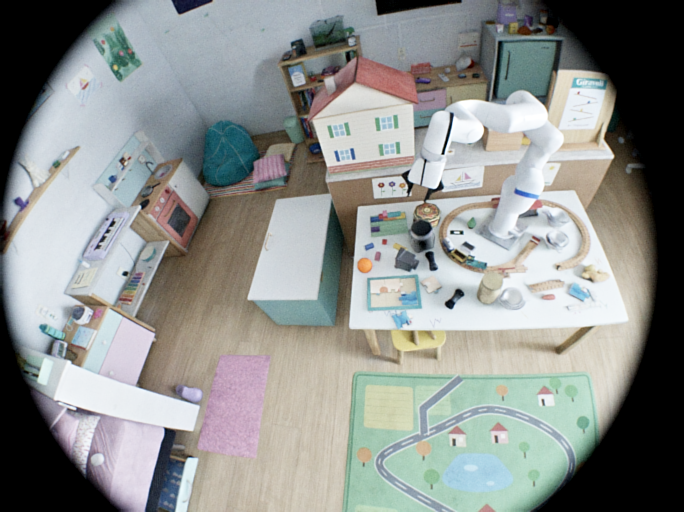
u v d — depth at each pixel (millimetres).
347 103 1251
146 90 2620
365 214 1670
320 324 1917
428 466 1363
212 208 3047
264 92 3111
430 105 2562
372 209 1679
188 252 2744
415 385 1608
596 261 1166
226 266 2511
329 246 1884
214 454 1644
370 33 2510
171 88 2950
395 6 2203
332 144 1436
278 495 1444
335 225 2074
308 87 2715
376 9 2334
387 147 1414
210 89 3125
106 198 2187
